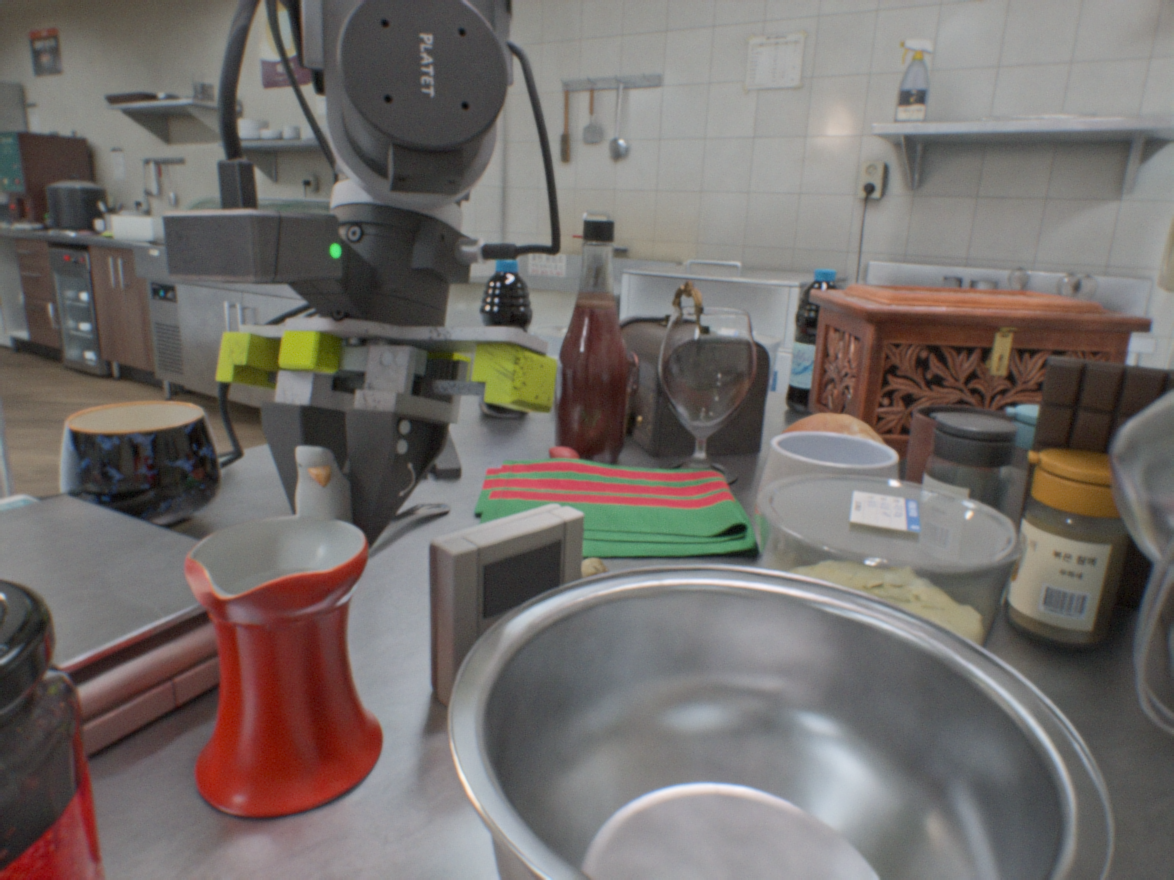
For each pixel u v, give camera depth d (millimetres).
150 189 5087
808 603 299
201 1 4454
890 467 451
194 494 484
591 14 3174
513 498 569
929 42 2411
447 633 329
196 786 287
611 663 301
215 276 258
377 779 294
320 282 299
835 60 2714
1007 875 224
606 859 260
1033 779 218
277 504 562
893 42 2607
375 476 306
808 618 300
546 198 3462
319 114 4118
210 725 321
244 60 4355
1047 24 2373
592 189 3328
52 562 366
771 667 309
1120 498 293
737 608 307
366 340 333
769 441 786
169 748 306
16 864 134
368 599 430
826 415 635
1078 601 399
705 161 3036
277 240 257
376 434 303
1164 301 2351
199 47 4542
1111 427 413
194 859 255
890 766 279
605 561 492
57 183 4861
